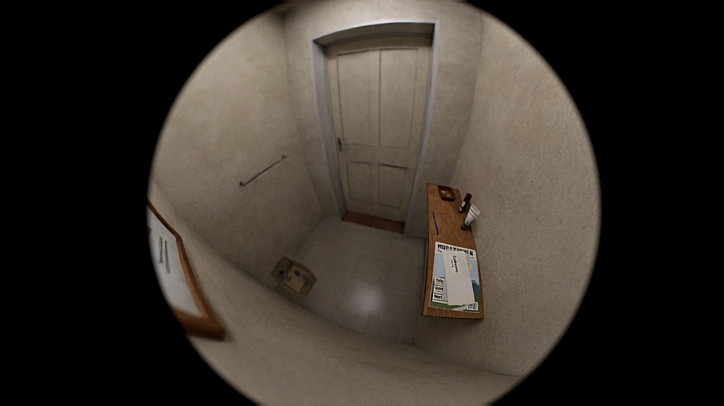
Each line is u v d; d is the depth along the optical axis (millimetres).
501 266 308
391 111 978
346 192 1751
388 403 71
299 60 612
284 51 534
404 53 610
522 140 254
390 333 877
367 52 654
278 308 435
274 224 1080
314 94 822
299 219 1435
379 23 378
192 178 344
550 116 124
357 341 485
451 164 945
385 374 173
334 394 73
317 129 1046
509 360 110
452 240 538
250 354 73
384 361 269
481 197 529
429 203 724
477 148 589
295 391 54
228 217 627
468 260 452
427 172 1060
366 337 701
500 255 328
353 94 939
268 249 1027
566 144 100
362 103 983
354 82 860
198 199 401
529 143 225
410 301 1087
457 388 97
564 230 116
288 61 613
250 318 173
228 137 504
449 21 264
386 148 1215
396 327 915
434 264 456
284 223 1210
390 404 69
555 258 126
